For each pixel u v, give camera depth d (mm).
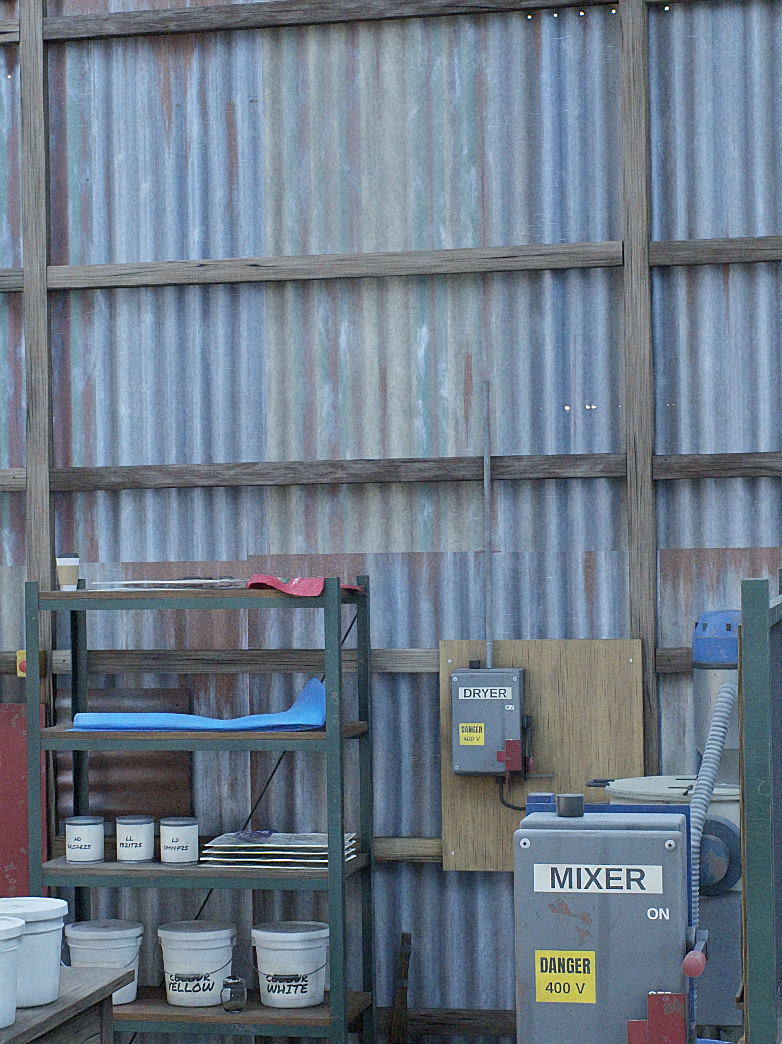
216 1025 6458
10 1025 4935
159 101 7017
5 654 7046
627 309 6652
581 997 2743
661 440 6691
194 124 6987
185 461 7005
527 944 2758
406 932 6842
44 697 7020
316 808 6905
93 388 7061
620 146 6715
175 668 6932
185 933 6555
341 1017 6378
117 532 7047
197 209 6986
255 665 6880
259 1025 6432
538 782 6676
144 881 6504
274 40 6941
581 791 6650
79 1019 5347
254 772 6935
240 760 6958
